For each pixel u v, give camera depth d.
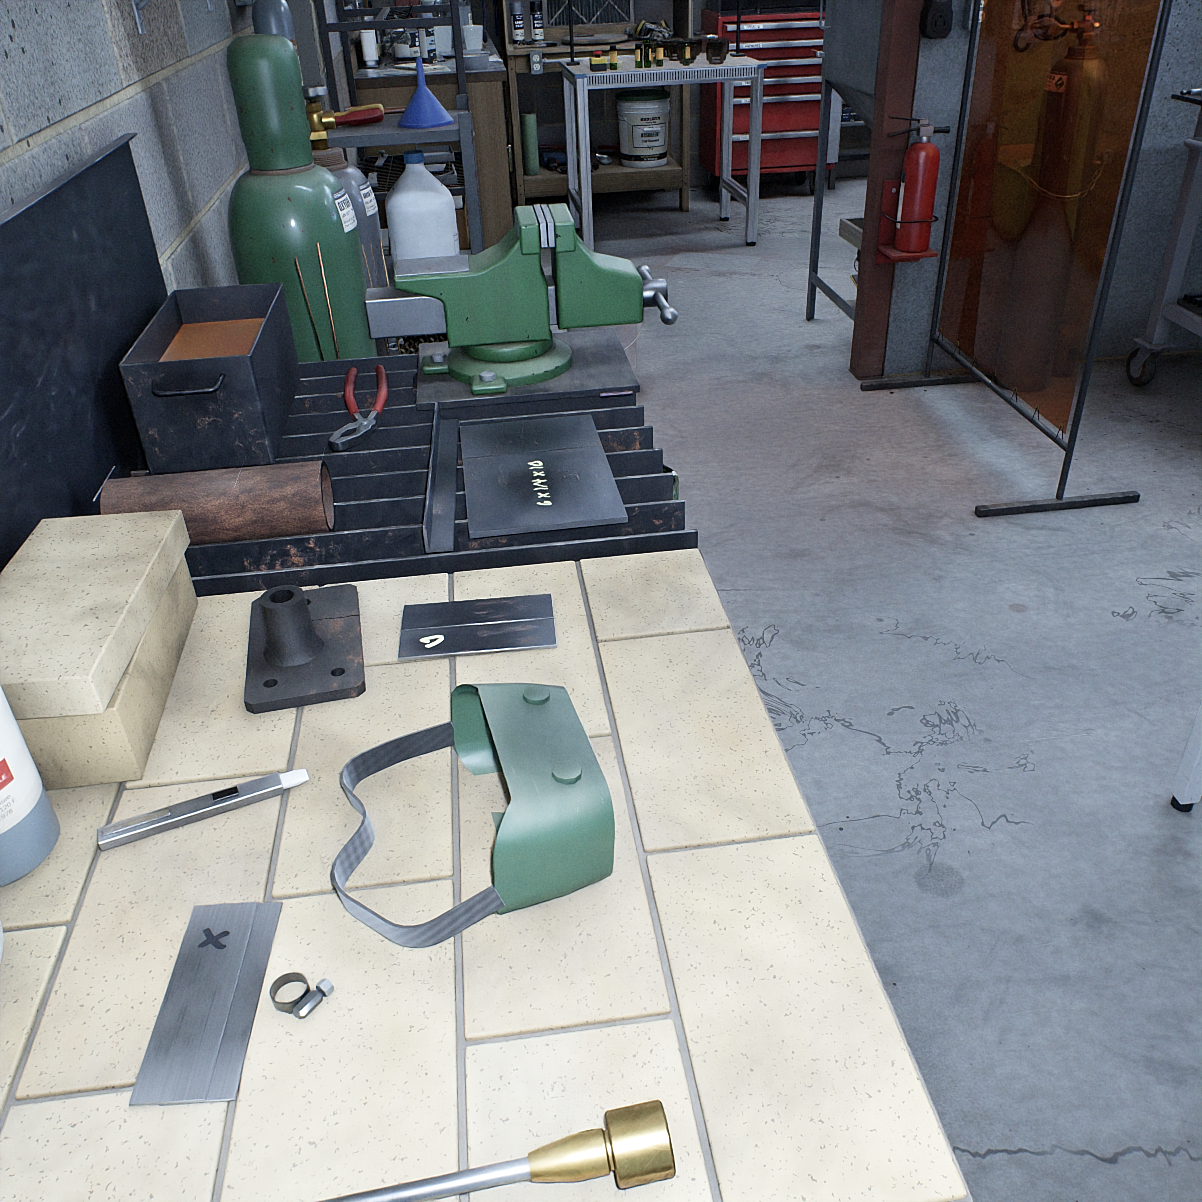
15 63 0.980
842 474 3.025
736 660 0.816
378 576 0.970
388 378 1.378
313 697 0.784
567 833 0.585
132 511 0.972
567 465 1.103
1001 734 2.051
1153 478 2.939
